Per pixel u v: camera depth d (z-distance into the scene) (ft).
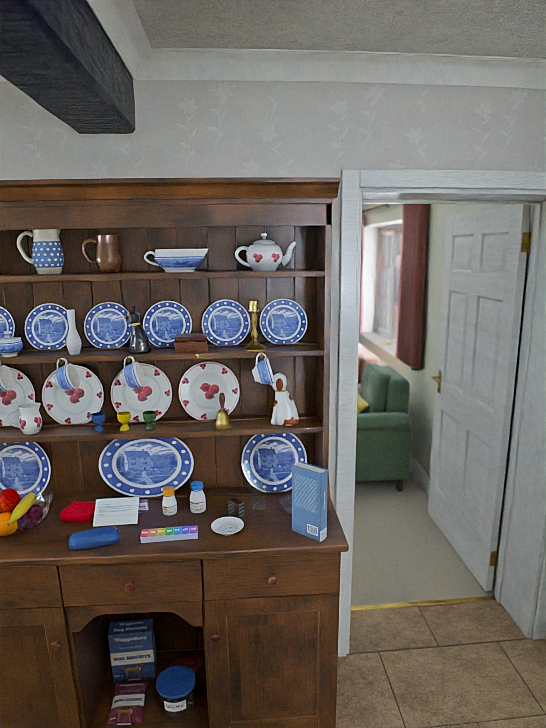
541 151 6.021
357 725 6.266
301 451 6.430
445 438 10.376
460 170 5.961
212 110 5.649
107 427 5.949
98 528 5.354
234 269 5.955
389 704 6.561
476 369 8.929
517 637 7.671
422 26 4.761
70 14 3.350
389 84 5.726
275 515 5.846
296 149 5.812
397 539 10.441
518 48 5.275
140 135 5.651
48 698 5.495
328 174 5.901
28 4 2.679
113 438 5.733
